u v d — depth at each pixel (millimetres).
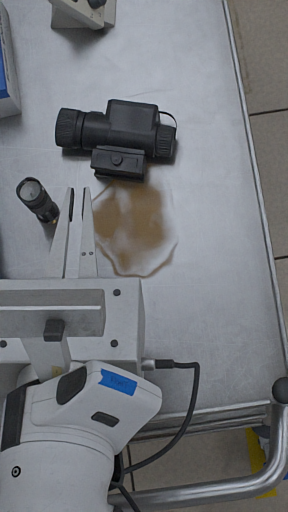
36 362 654
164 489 859
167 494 853
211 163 919
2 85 890
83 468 639
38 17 977
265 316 879
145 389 648
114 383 631
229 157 918
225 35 947
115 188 925
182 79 942
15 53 971
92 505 626
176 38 953
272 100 1831
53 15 946
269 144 1812
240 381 869
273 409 883
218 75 938
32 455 637
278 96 1831
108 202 922
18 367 702
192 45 949
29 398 664
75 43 965
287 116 1820
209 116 930
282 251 1762
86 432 652
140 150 901
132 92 945
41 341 627
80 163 935
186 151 925
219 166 917
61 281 736
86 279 736
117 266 907
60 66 962
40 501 613
